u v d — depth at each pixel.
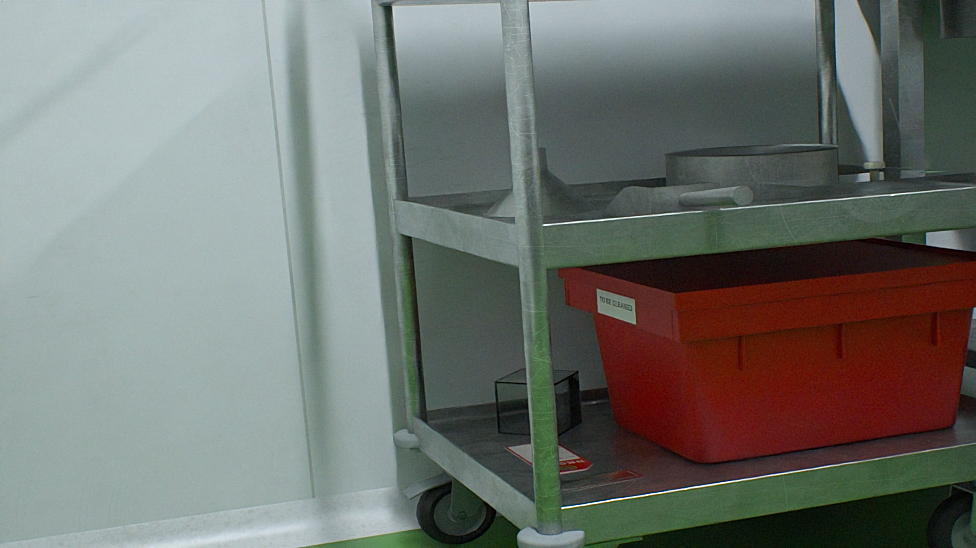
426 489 1.645
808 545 1.611
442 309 1.772
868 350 1.483
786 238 1.315
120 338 1.645
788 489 1.360
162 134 1.625
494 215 1.528
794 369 1.458
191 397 1.684
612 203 1.400
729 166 1.546
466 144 1.749
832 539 1.627
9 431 1.620
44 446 1.636
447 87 1.729
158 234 1.641
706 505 1.332
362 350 1.746
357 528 1.748
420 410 1.682
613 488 1.393
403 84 1.710
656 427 1.535
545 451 1.264
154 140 1.623
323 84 1.678
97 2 1.579
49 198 1.595
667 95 1.829
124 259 1.633
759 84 1.871
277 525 1.733
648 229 1.267
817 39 1.795
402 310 1.659
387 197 1.726
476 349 1.796
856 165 1.781
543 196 1.514
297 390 1.726
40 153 1.584
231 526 1.718
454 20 1.719
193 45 1.621
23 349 1.611
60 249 1.607
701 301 1.377
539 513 1.280
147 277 1.645
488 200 1.687
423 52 1.712
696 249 1.286
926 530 1.641
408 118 1.719
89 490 1.661
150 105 1.615
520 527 1.347
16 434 1.623
